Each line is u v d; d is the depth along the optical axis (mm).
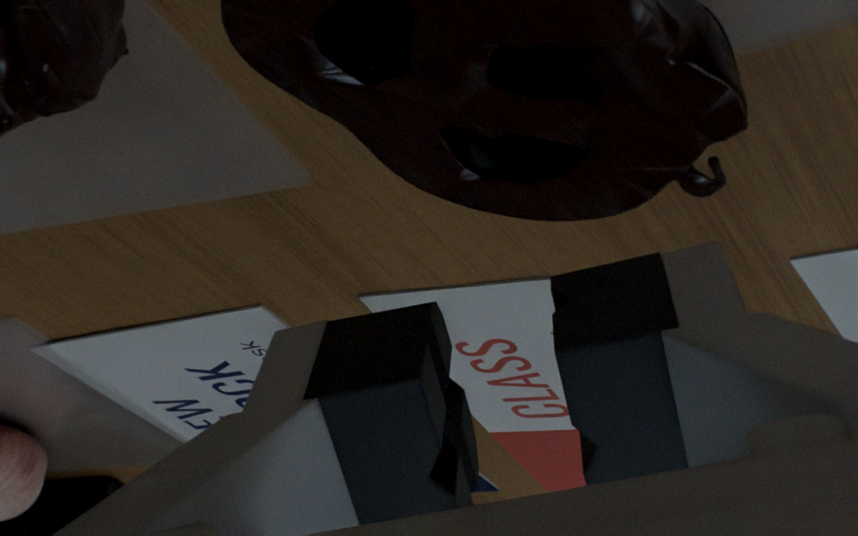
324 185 303
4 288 384
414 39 219
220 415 440
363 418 98
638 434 97
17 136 307
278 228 325
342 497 100
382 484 101
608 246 306
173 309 377
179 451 94
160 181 315
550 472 436
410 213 308
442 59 222
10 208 339
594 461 99
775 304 316
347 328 108
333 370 101
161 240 341
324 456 98
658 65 209
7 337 416
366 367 100
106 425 473
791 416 81
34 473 470
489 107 233
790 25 230
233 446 92
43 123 301
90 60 247
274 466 93
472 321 349
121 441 485
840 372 80
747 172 271
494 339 356
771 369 83
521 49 229
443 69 225
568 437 408
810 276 300
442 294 339
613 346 94
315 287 349
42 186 326
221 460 90
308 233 324
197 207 322
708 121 221
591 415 97
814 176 268
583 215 262
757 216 284
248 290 358
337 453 100
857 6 223
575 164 246
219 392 422
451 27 213
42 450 476
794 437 74
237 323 375
